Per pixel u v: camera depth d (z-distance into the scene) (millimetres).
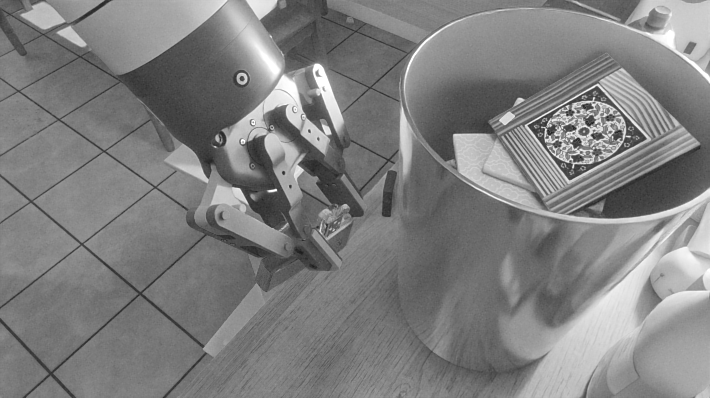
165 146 1944
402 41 2431
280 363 529
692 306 372
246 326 556
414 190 362
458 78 456
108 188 1856
